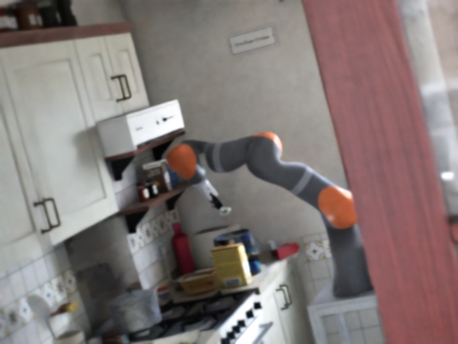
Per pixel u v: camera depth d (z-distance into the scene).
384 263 1.108
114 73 4.362
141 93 4.594
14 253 3.319
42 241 3.503
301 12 5.190
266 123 5.340
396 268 1.105
